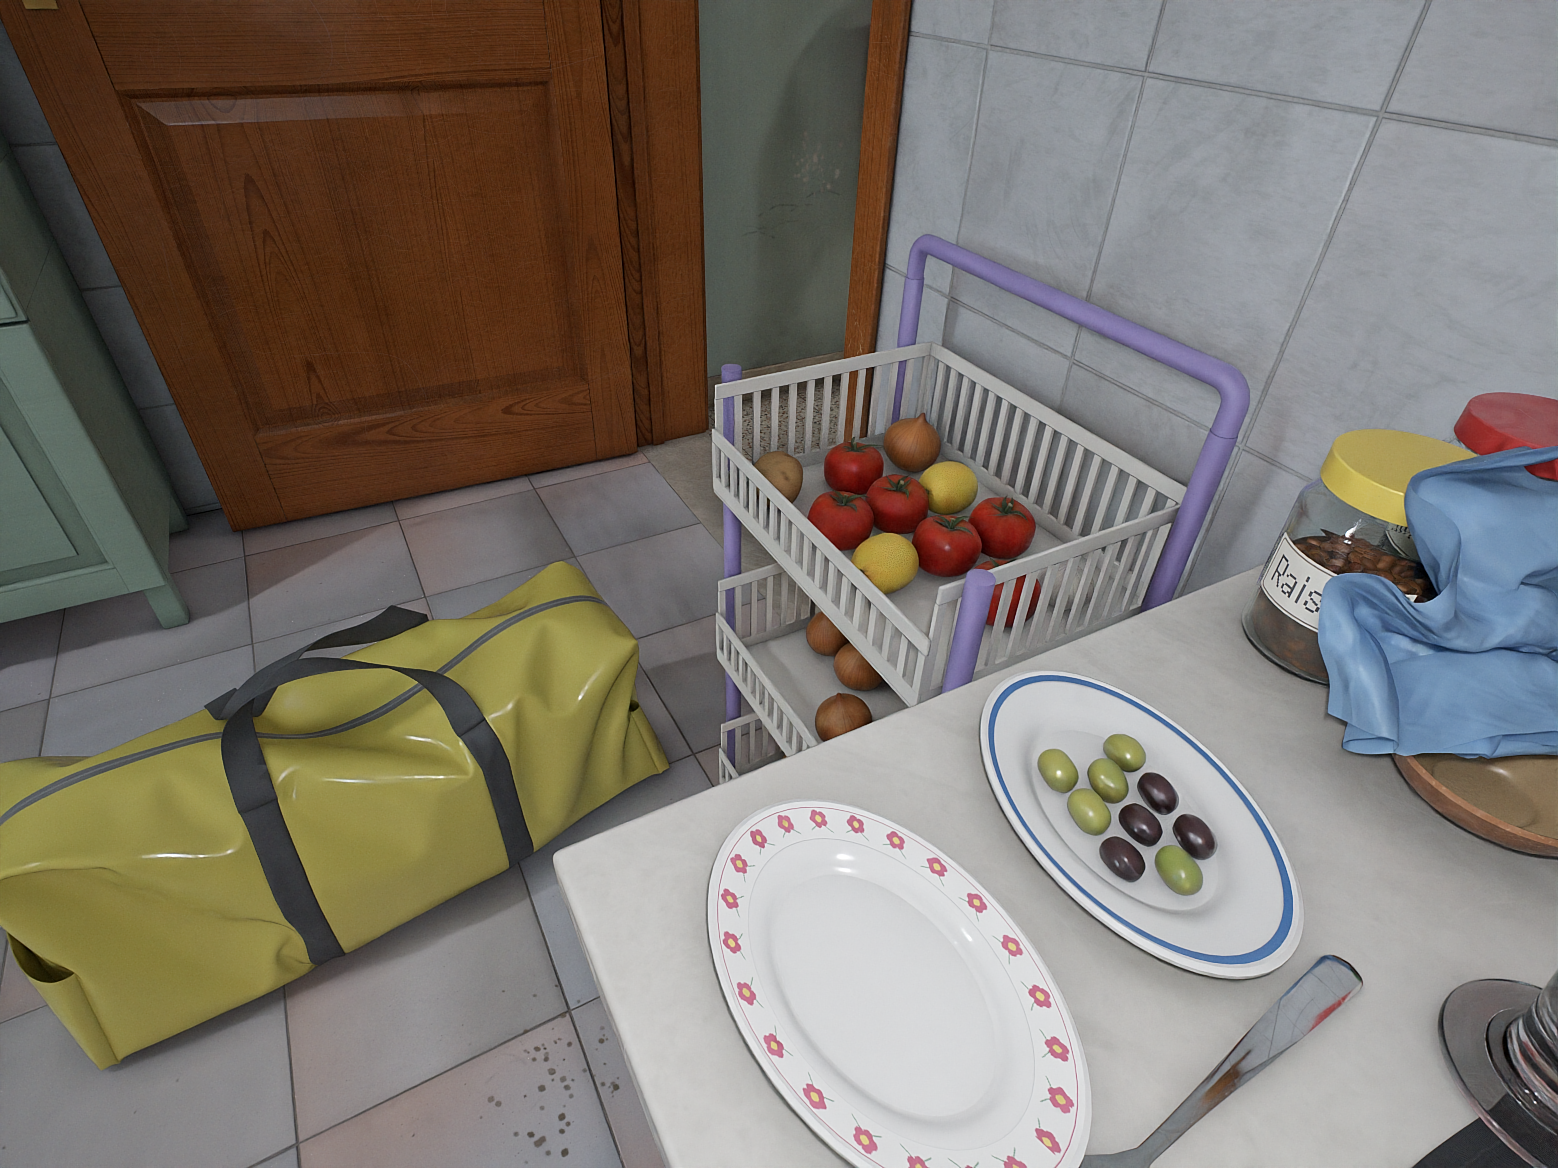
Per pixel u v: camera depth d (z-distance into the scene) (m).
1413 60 0.543
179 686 1.521
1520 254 0.523
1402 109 0.555
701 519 1.991
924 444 0.968
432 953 1.142
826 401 0.966
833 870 0.363
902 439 0.970
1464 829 0.396
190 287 1.595
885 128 0.992
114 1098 0.995
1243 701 0.459
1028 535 0.844
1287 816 0.399
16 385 1.298
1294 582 0.454
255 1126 0.976
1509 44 0.501
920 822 0.391
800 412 2.445
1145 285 0.760
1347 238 0.605
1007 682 0.442
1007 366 0.943
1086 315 0.741
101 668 1.553
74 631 1.629
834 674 1.101
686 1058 0.307
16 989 1.092
